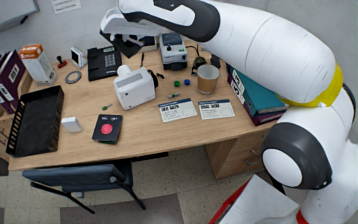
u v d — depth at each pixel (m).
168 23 0.293
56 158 0.693
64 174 0.604
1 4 0.656
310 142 0.202
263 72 0.243
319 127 0.211
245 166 1.291
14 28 0.804
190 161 1.493
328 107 0.225
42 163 0.674
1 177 1.268
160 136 0.778
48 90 0.855
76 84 0.947
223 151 1.124
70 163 0.688
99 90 0.922
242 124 0.821
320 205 0.257
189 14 0.265
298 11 0.847
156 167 1.455
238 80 0.870
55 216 1.155
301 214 0.332
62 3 0.809
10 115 0.916
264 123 0.823
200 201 1.304
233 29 0.250
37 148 0.708
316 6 0.717
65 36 0.970
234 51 0.264
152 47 1.098
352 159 0.212
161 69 1.020
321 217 0.263
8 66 0.802
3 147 1.105
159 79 0.973
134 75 0.801
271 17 0.235
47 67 0.878
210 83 0.847
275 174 0.237
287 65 0.212
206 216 1.237
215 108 0.867
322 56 0.190
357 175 0.197
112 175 0.680
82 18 0.919
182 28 0.279
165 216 1.233
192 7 0.259
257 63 0.243
